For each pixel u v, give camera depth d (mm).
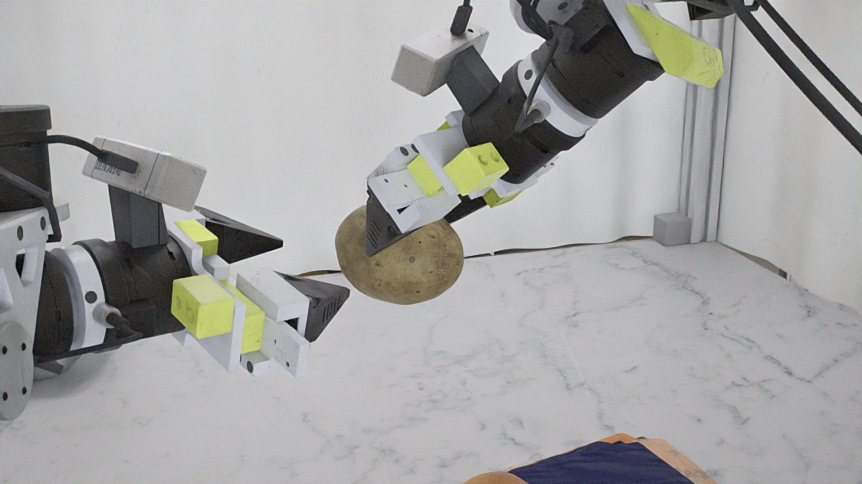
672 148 1272
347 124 1131
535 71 537
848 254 1047
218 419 832
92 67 1032
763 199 1198
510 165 563
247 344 496
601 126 1231
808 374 898
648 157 1275
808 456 758
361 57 1113
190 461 766
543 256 1235
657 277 1155
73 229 1080
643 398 859
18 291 396
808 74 1084
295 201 1152
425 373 914
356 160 1147
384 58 1131
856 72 998
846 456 757
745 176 1216
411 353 958
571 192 1258
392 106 1154
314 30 1099
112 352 968
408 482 734
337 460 765
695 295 1097
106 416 839
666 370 912
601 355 947
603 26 494
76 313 477
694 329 1004
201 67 1062
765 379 890
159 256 501
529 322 1029
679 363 927
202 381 903
